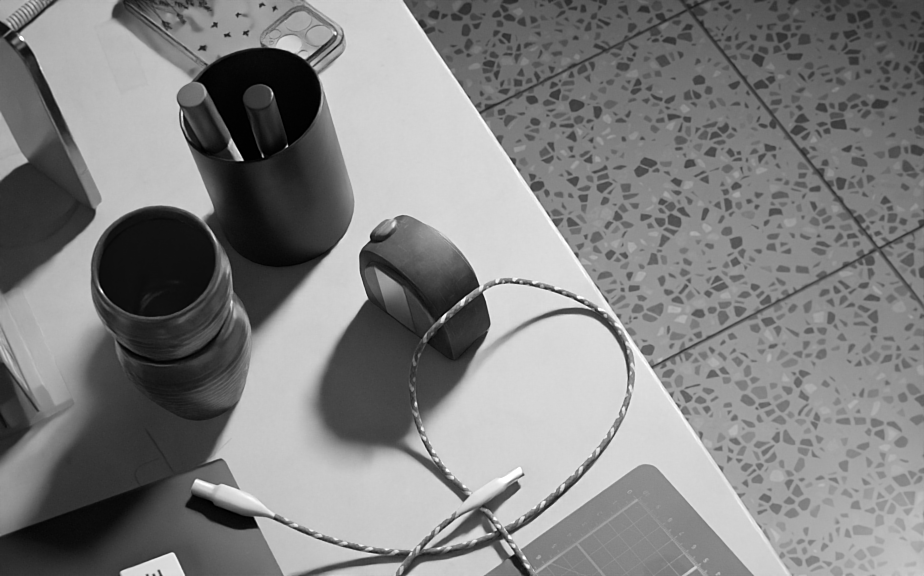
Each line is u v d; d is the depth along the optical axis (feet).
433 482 3.796
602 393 3.848
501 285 4.009
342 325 4.009
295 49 4.404
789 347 7.310
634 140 7.891
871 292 7.385
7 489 3.914
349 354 3.971
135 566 3.622
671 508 3.691
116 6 4.542
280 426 3.906
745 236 7.587
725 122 7.878
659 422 3.799
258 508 3.700
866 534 6.885
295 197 3.939
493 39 8.256
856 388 7.185
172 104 4.369
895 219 7.537
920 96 7.818
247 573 3.645
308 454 3.865
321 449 3.867
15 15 4.522
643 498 3.710
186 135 3.884
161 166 4.283
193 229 3.731
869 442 7.066
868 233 7.520
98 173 4.296
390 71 4.336
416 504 3.777
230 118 4.093
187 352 3.694
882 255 7.470
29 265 4.192
